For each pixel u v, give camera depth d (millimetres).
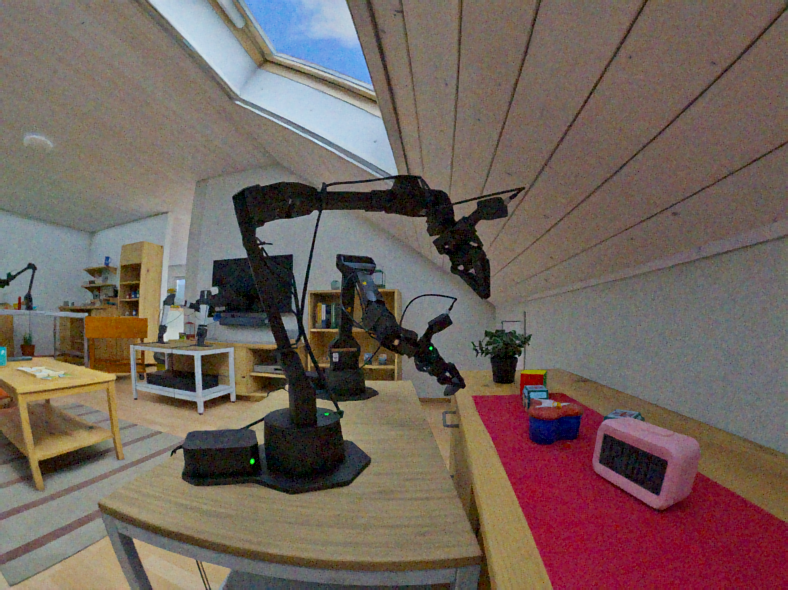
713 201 318
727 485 196
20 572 233
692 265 450
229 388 2444
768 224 244
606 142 410
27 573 249
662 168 359
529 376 757
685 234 428
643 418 395
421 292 2779
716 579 93
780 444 202
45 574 295
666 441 223
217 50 1243
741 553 100
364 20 453
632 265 662
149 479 332
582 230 710
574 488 294
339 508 342
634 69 255
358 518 322
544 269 1140
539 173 649
